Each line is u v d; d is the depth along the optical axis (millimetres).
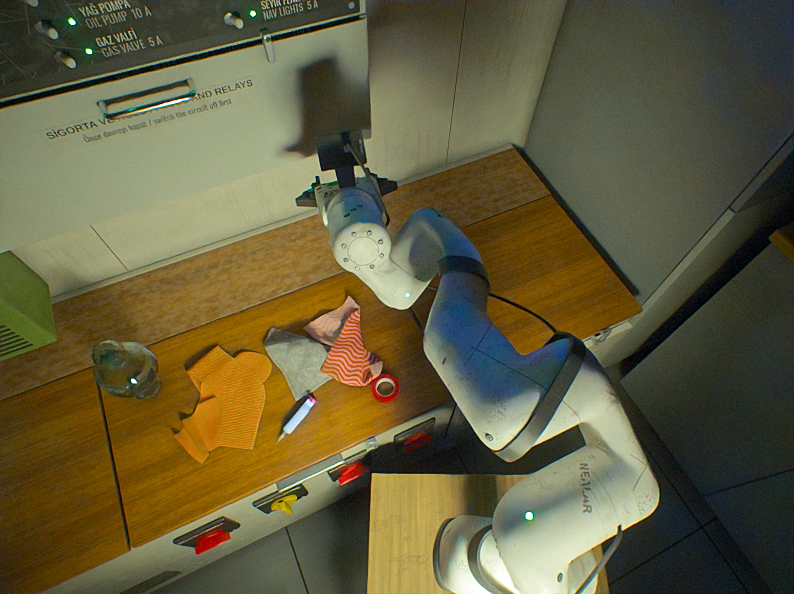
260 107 788
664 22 936
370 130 928
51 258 1083
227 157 836
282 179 1195
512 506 469
